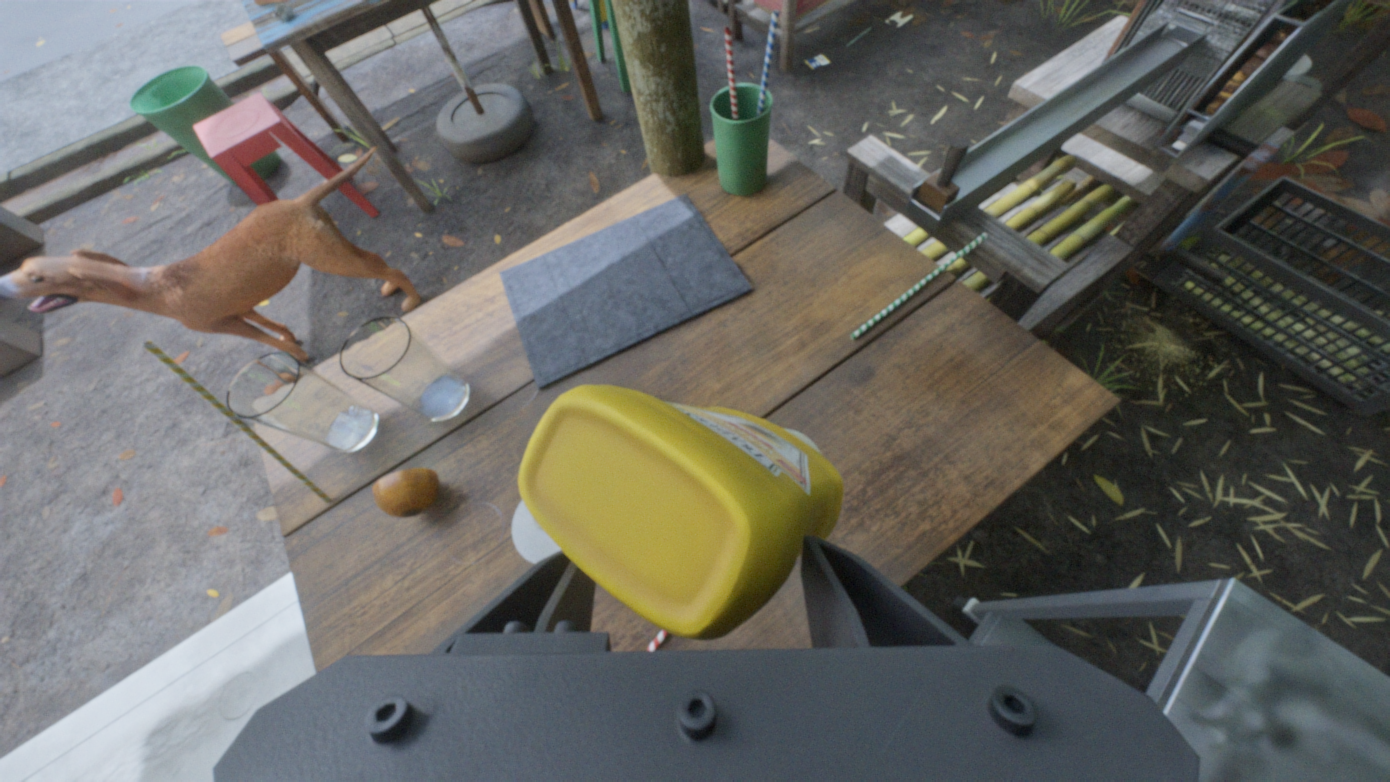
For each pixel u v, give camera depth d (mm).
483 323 593
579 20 2624
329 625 450
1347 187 1577
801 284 564
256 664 634
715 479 102
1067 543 1203
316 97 2227
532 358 554
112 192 2387
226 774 56
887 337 519
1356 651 1045
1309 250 1381
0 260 2207
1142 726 57
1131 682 1065
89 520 1556
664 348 546
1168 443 1283
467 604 444
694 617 100
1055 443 449
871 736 57
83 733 620
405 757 57
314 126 2450
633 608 107
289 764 57
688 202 641
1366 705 449
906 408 481
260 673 628
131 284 1325
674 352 542
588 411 118
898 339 517
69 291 1256
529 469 124
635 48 528
